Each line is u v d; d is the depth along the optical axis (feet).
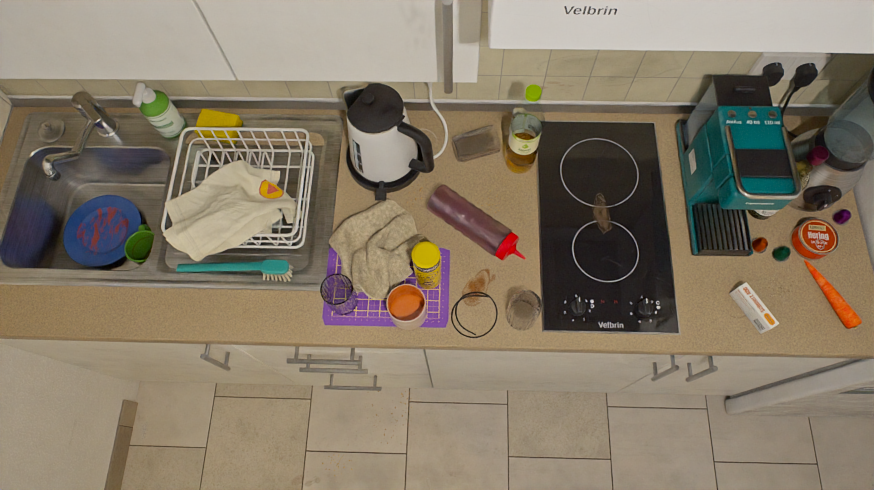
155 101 4.497
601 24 1.860
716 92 4.056
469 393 6.978
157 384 7.084
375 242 4.303
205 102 4.899
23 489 5.185
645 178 4.613
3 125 4.890
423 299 4.197
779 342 4.150
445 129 4.780
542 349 4.185
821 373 4.963
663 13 1.809
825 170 4.097
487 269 4.386
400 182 4.597
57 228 5.125
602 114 4.849
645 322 4.203
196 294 4.359
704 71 4.392
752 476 6.590
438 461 6.713
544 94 4.711
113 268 5.040
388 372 5.679
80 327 4.285
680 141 4.642
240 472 6.709
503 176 4.661
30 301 4.363
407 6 2.404
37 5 2.447
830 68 4.317
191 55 2.721
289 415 6.926
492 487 6.603
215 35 2.592
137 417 6.949
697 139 4.299
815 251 4.260
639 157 4.681
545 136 4.765
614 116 4.840
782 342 4.149
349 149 4.698
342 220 4.551
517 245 4.450
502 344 4.183
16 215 4.683
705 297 4.277
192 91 4.797
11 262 4.599
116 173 5.182
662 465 6.651
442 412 6.906
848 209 4.504
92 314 4.318
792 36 1.884
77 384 5.919
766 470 6.609
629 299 4.266
